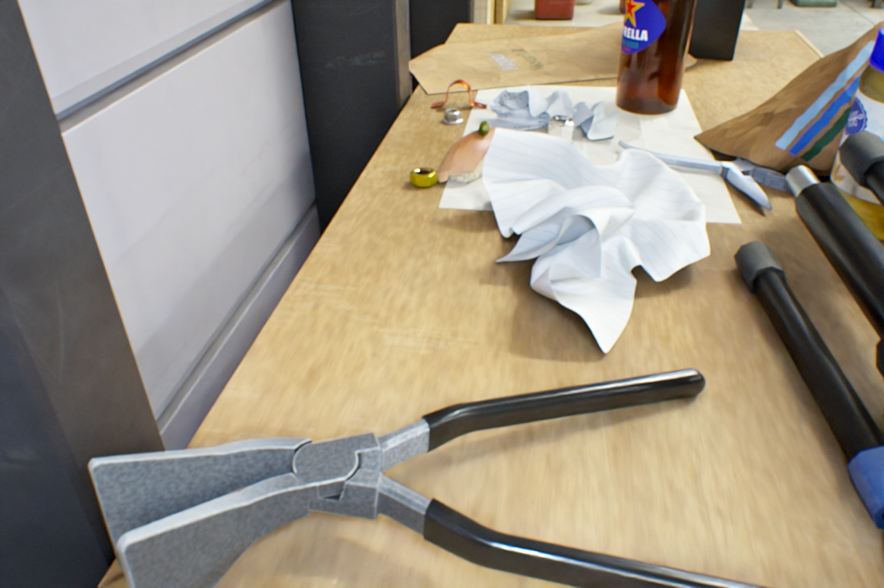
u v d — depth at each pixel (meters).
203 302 0.535
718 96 0.706
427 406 0.336
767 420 0.324
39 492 0.254
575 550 0.239
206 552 0.238
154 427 0.293
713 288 0.416
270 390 0.348
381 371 0.359
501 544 0.241
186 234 0.502
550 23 1.491
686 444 0.312
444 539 0.249
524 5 1.646
